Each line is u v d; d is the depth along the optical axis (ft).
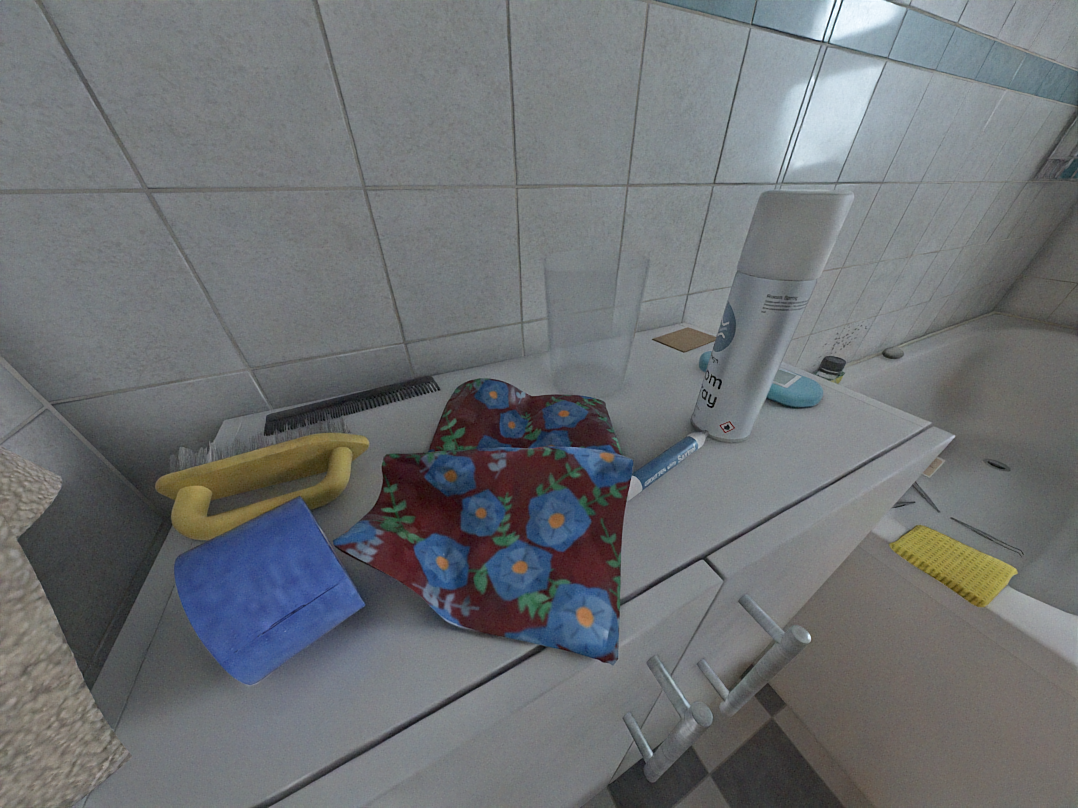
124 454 1.091
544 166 1.208
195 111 0.809
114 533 1.027
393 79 0.929
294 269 1.044
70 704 0.347
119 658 0.580
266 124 0.869
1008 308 4.478
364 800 0.450
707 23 1.207
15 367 0.891
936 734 1.734
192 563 0.475
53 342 0.898
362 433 1.097
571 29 1.045
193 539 0.775
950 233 2.869
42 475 0.502
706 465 0.969
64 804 0.361
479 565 0.700
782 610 1.429
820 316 2.610
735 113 1.431
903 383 3.682
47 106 0.720
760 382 0.929
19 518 0.462
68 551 0.888
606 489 0.785
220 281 0.983
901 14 1.547
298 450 0.821
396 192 1.058
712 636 0.977
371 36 0.872
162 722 0.511
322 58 0.855
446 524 0.776
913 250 2.733
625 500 0.793
